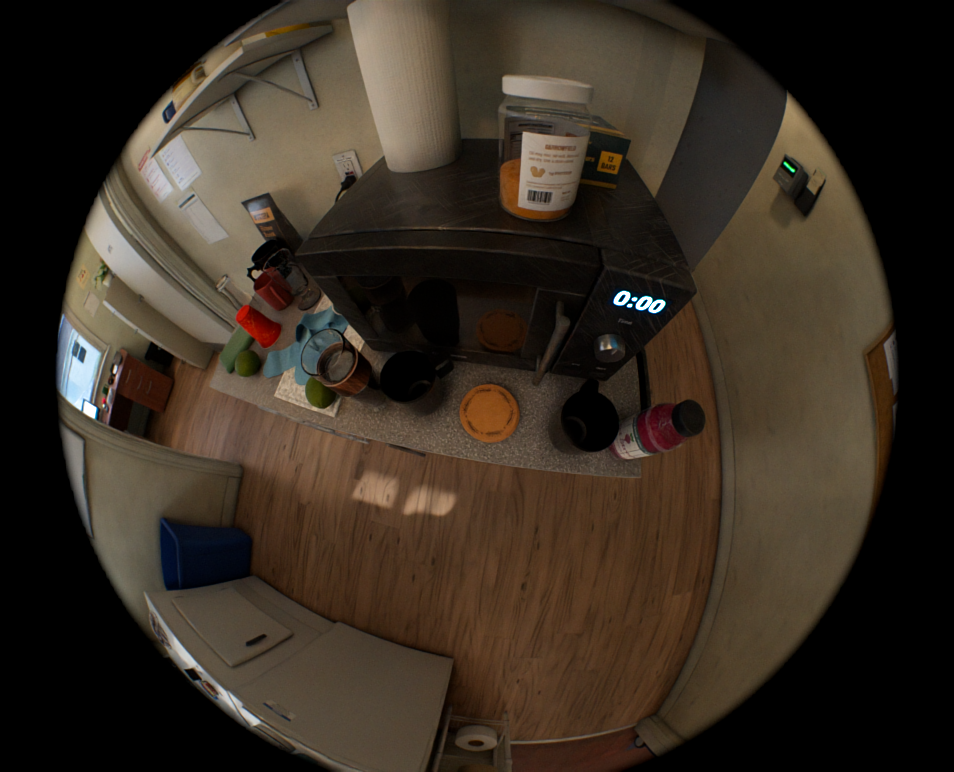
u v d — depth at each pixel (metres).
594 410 0.362
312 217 0.594
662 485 1.127
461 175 0.274
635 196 0.252
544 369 0.319
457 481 1.221
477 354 0.410
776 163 0.441
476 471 1.237
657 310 0.227
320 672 0.459
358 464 1.270
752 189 0.747
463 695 0.702
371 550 1.084
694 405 0.226
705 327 1.449
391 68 0.146
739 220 0.960
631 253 0.207
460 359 0.439
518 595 0.972
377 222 0.238
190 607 0.327
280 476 1.241
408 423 0.424
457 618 0.931
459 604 0.964
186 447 1.309
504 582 1.005
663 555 0.969
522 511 1.146
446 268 0.239
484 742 0.393
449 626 0.912
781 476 0.640
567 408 0.391
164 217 0.430
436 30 0.111
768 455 0.768
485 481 1.215
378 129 0.237
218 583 0.680
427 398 0.350
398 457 1.280
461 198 0.247
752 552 0.647
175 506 0.675
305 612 0.858
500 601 0.964
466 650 0.847
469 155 0.306
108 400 0.675
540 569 1.021
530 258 0.210
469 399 0.426
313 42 0.132
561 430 0.315
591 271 0.207
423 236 0.223
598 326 0.280
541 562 1.035
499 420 0.409
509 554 1.063
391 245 0.221
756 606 0.415
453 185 0.262
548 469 0.383
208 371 1.598
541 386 0.439
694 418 0.220
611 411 0.321
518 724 0.561
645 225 0.223
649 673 0.625
